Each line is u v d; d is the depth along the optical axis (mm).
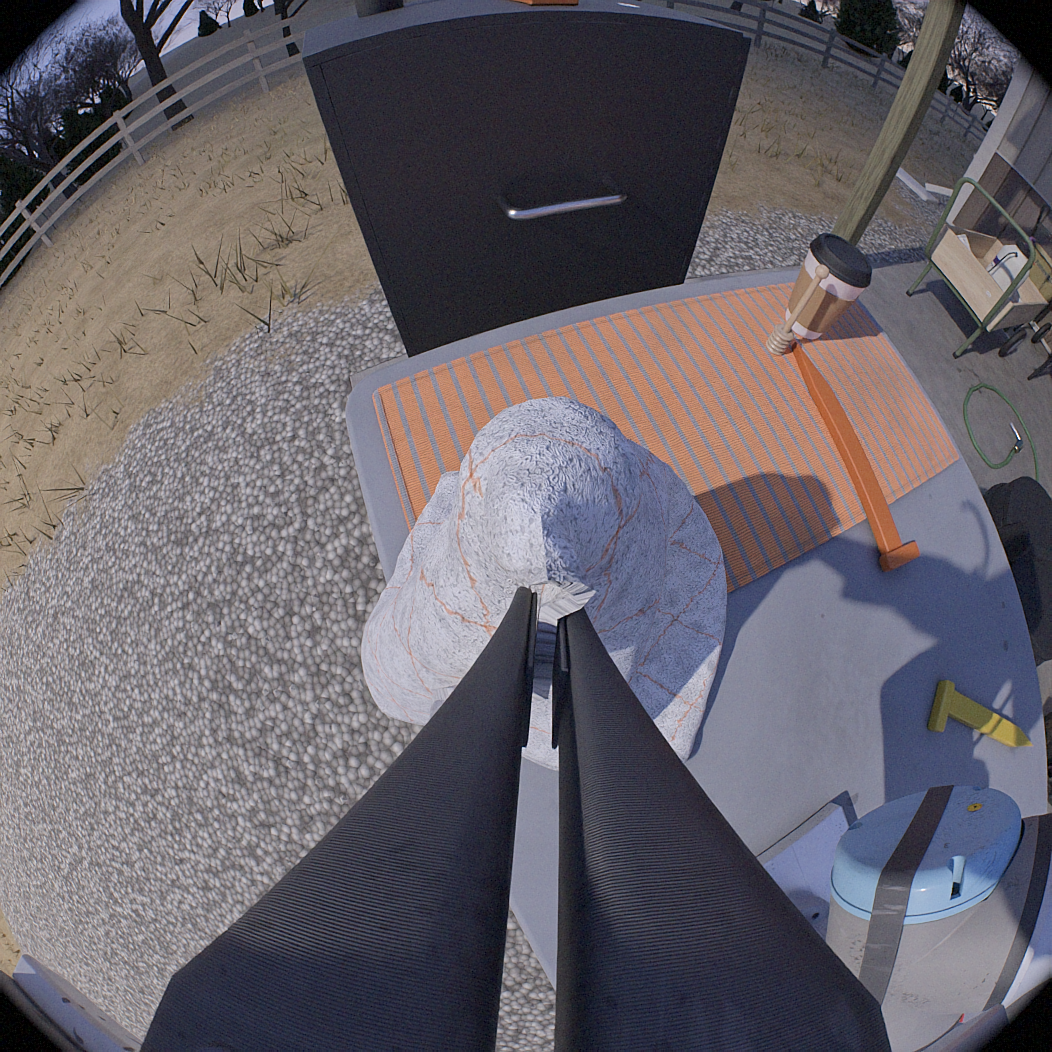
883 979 60
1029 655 255
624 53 225
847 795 246
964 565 294
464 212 365
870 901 84
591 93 265
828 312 317
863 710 266
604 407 345
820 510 313
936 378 1235
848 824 238
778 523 311
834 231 1211
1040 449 1132
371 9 242
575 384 353
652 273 531
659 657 273
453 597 120
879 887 83
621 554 102
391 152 277
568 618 82
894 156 743
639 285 548
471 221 379
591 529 86
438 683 174
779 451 330
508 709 56
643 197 402
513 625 78
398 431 346
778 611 295
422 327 497
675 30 198
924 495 317
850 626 287
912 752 249
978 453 1126
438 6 223
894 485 317
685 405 344
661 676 274
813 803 248
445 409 350
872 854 102
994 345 1327
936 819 98
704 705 266
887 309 1346
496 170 329
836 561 303
